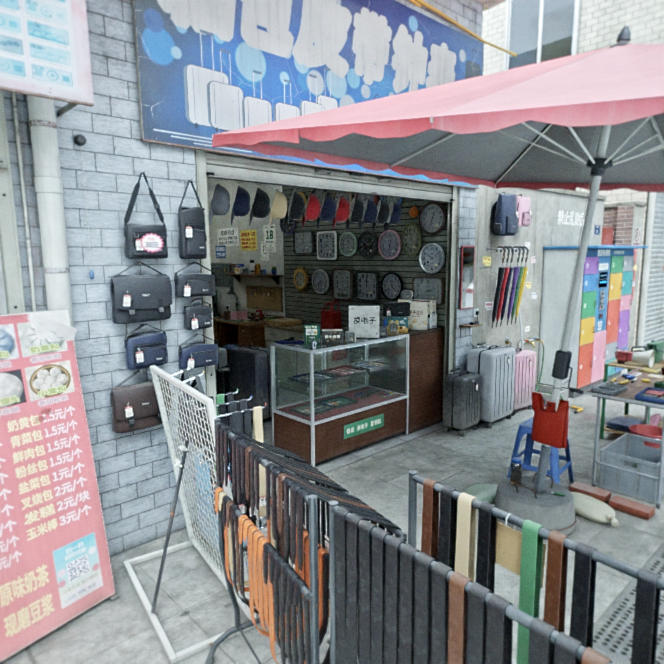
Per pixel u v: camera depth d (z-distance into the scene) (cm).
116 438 298.6
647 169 382.9
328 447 432.0
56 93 225.5
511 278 581.4
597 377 653.1
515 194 539.1
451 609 105.6
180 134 301.8
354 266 609.2
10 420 232.7
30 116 247.8
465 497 138.9
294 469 186.4
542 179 456.1
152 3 284.3
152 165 296.7
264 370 522.8
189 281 307.7
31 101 246.1
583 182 436.5
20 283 253.8
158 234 291.8
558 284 617.5
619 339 691.1
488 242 542.1
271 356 447.3
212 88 312.4
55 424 248.3
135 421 294.1
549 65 272.1
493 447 466.7
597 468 420.4
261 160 349.9
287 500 153.3
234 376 543.1
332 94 375.4
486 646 99.7
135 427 294.4
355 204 435.2
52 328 249.9
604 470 383.4
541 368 623.4
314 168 380.7
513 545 132.3
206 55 307.9
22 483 234.7
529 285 610.9
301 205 393.9
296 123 265.8
